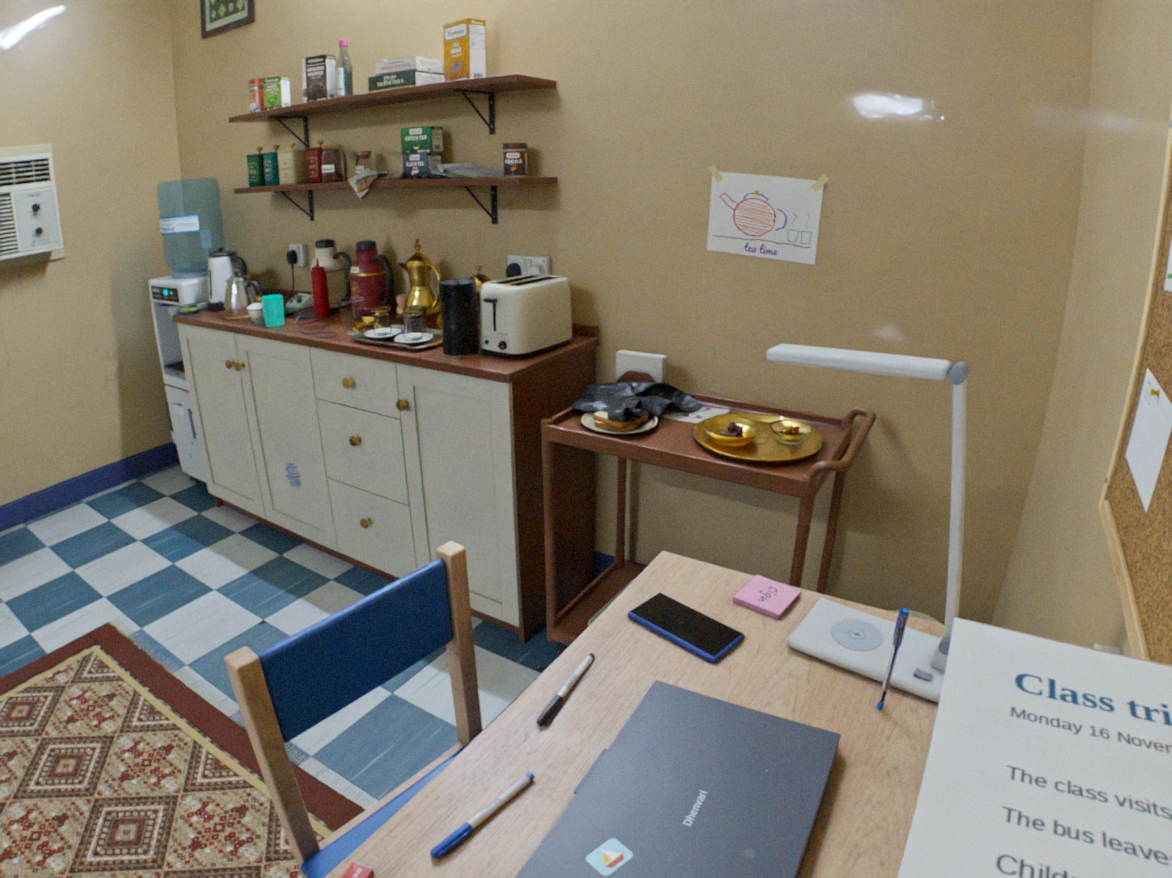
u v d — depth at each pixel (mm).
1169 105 645
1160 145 682
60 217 2597
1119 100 934
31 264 2527
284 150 2370
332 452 2253
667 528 2203
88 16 2465
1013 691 174
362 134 2376
